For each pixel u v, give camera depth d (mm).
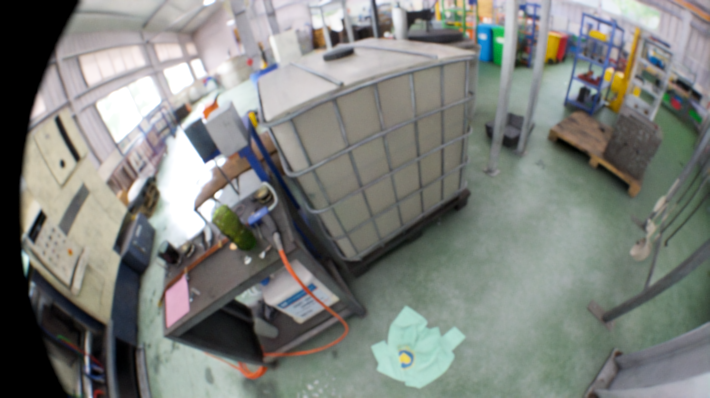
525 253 1399
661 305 915
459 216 1646
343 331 1167
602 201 1609
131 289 1075
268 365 937
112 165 2183
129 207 1652
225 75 6773
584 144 1923
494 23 4070
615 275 1174
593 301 1096
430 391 927
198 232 667
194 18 7096
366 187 969
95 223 680
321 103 624
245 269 574
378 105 771
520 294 1225
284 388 914
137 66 3038
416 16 1645
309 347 1097
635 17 3634
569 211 1580
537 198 1695
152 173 2682
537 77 1456
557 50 4603
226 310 867
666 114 3216
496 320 1146
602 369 796
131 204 1689
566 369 878
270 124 570
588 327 1004
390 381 974
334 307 1121
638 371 580
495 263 1379
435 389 932
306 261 682
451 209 1694
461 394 900
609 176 1804
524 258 1376
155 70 4563
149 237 1631
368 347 1104
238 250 622
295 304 930
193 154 3178
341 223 1025
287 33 3171
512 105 2807
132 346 712
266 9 3276
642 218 1429
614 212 1517
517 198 1712
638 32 1607
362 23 12681
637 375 563
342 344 1115
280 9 10125
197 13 6938
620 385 628
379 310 1246
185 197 2221
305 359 1047
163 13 3275
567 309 1109
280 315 1085
